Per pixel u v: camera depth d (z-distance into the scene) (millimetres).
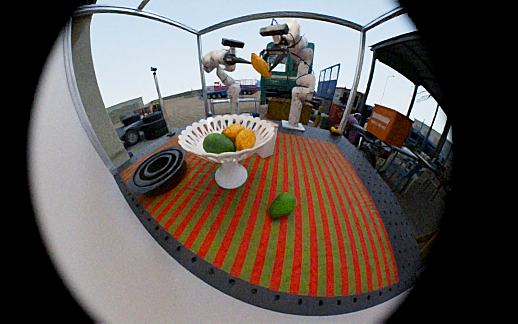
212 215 261
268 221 244
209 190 332
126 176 366
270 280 136
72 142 65
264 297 112
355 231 169
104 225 58
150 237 176
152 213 246
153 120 2807
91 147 211
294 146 556
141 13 218
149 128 2730
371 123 866
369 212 193
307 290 106
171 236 204
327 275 116
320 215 235
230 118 388
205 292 94
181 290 68
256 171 403
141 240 120
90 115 516
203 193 322
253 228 232
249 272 153
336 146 555
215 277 144
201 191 328
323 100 3518
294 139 630
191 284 98
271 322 54
